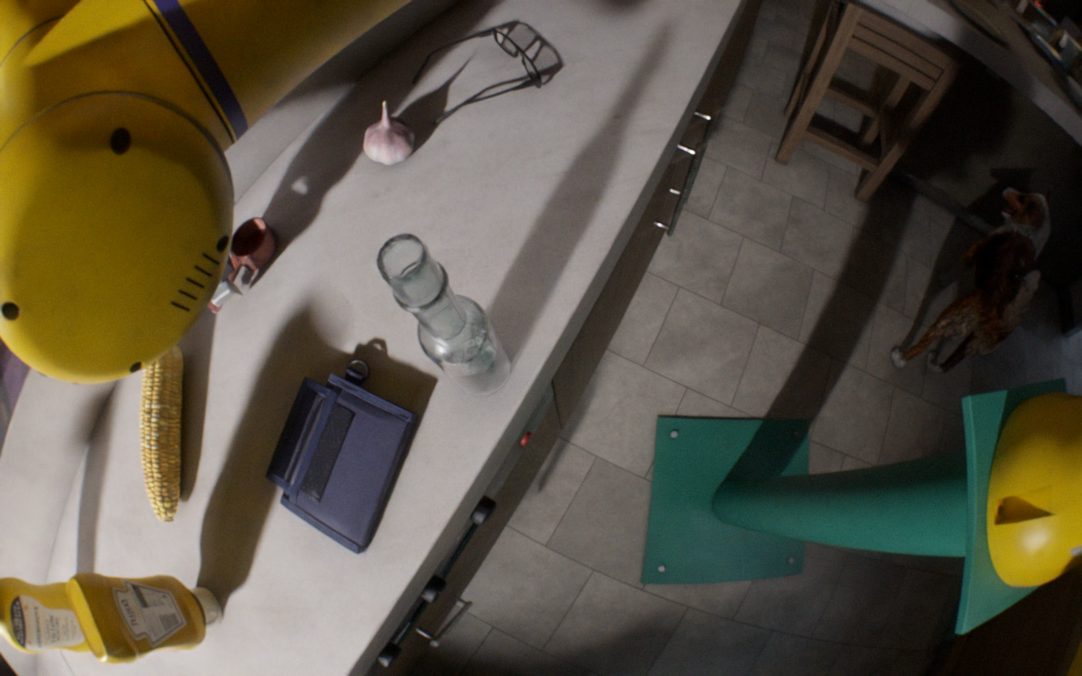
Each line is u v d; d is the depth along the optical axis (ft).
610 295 2.139
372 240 1.231
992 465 0.661
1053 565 0.306
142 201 0.241
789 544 2.920
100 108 0.177
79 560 0.472
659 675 2.342
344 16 0.469
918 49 3.072
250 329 1.066
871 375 3.776
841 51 3.673
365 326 1.085
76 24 0.184
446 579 1.490
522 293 1.138
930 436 3.296
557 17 1.885
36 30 0.184
